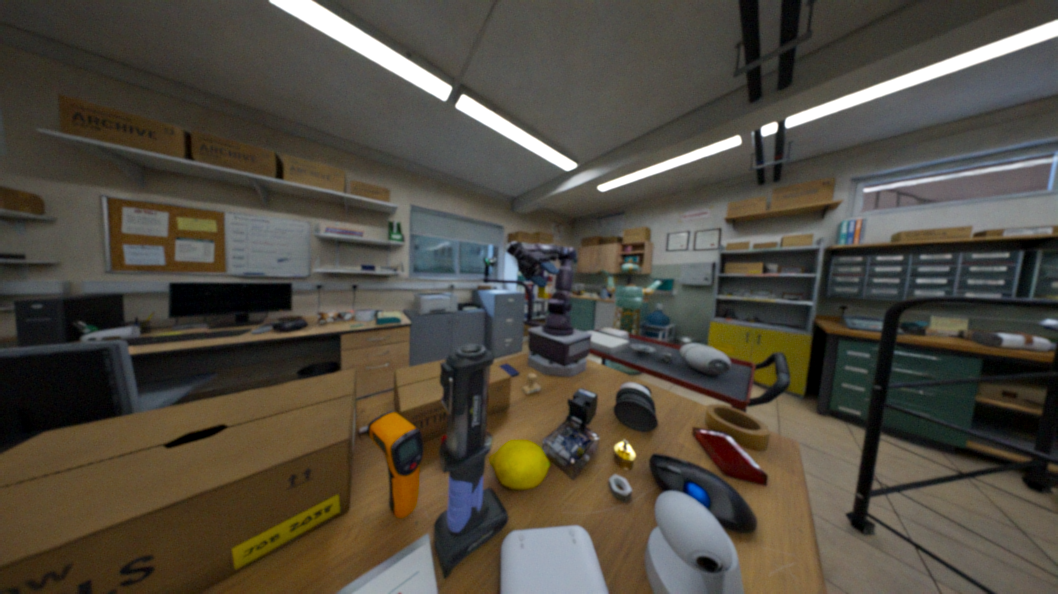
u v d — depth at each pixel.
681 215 2.602
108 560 0.181
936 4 0.767
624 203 3.027
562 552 0.240
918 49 0.807
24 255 1.051
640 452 0.407
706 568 0.196
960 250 1.380
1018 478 1.026
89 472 0.226
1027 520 0.839
